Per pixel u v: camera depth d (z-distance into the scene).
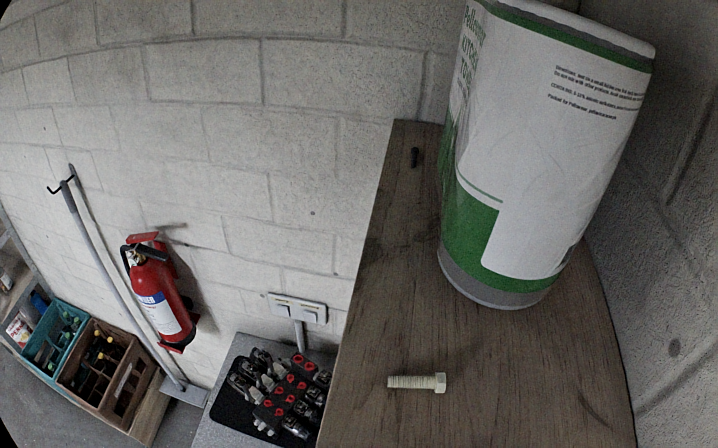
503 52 0.184
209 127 0.607
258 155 0.632
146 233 0.708
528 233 0.226
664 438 0.157
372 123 0.563
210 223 0.763
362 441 0.197
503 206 0.226
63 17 0.465
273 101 0.560
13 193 0.873
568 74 0.160
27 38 0.490
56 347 1.285
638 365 0.219
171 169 0.682
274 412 0.804
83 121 0.631
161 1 0.456
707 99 0.168
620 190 0.299
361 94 0.534
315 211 0.694
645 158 0.258
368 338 0.257
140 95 0.577
